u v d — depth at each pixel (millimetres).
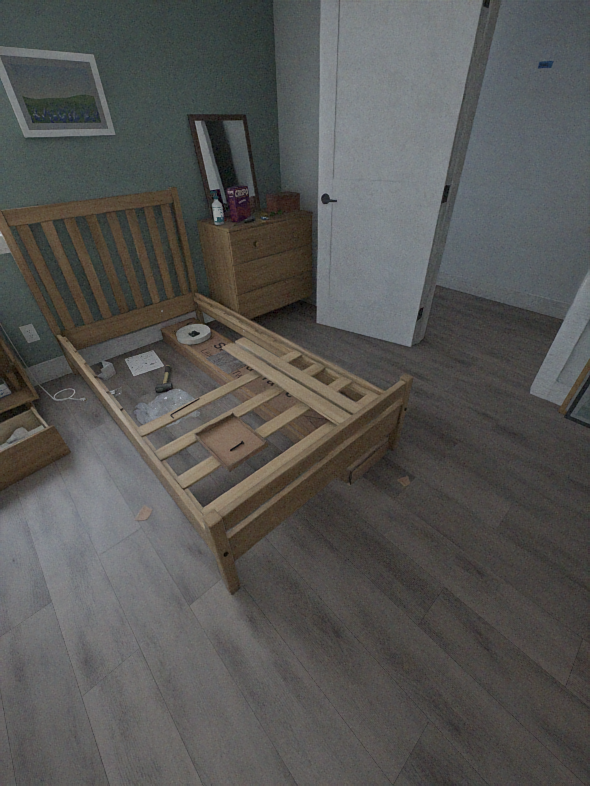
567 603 1198
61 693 1035
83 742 950
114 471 1710
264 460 1746
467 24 1566
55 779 897
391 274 2377
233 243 2358
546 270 2859
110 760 922
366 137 2023
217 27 2135
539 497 1538
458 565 1309
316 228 2844
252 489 1072
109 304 2412
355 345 2644
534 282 2959
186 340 2469
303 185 2752
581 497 1534
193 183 2440
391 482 1621
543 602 1202
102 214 2153
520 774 886
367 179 2140
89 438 1900
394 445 1744
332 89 1980
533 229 2805
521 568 1295
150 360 2533
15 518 1512
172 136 2226
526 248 2896
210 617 1188
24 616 1203
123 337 2566
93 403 2146
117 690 1037
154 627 1167
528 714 976
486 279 3234
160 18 1935
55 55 1709
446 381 2248
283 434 1884
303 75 2345
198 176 2443
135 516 1507
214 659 1093
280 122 2653
